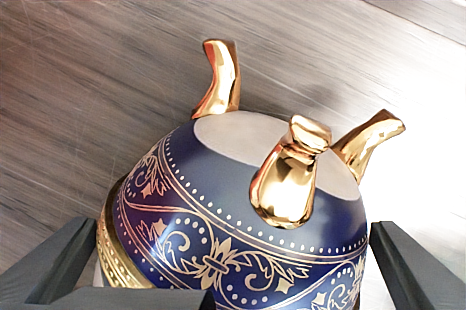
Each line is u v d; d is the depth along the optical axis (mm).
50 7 149
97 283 111
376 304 158
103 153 155
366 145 113
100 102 153
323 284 93
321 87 148
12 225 161
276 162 88
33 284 84
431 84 146
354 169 114
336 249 94
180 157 99
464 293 80
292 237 90
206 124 105
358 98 148
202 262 89
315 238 91
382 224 109
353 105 148
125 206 103
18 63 152
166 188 96
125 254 97
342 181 102
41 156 156
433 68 145
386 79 147
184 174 95
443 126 148
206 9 146
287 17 146
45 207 159
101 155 155
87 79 152
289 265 89
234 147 97
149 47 149
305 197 89
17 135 156
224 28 147
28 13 149
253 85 149
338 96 148
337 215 95
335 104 149
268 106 150
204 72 149
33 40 151
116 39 149
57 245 99
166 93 151
